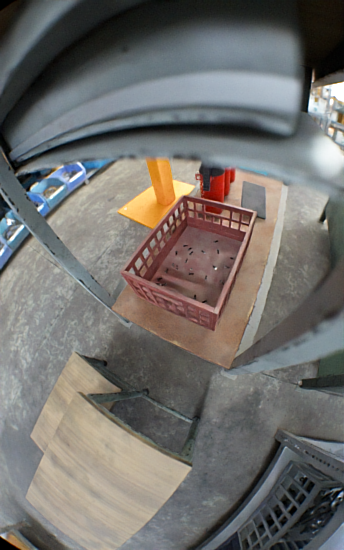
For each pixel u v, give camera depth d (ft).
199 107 0.244
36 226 0.961
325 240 3.031
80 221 4.224
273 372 1.980
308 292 2.508
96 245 3.603
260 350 0.725
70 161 0.429
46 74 0.194
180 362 2.219
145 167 5.488
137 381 2.116
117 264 3.237
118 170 5.725
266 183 3.200
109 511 0.355
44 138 0.414
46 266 3.500
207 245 2.386
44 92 0.255
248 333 1.745
